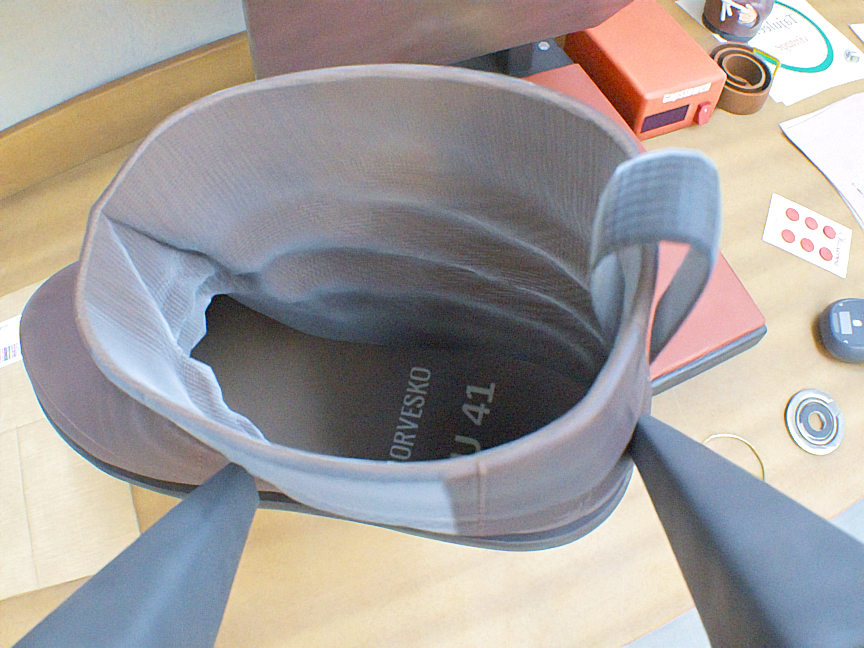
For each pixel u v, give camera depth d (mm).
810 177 644
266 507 266
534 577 473
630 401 124
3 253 624
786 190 635
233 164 146
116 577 106
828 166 647
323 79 124
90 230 123
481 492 102
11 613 455
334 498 118
